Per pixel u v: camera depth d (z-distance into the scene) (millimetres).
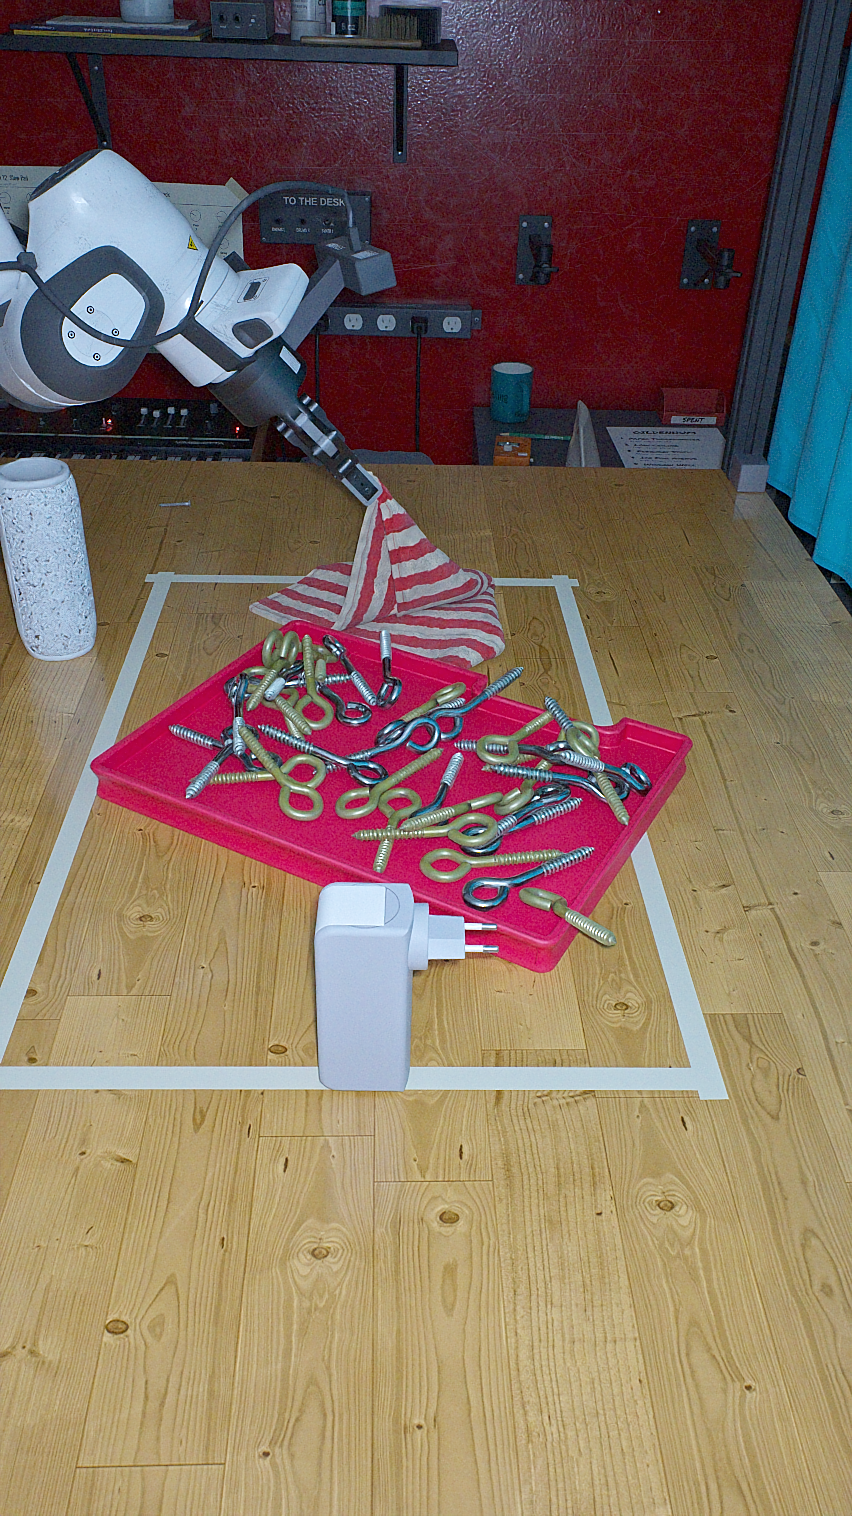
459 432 2426
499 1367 581
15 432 2123
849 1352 593
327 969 656
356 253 961
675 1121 705
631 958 816
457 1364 582
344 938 643
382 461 2177
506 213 2195
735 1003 785
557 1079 728
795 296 2283
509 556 1340
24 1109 699
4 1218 640
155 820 927
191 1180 662
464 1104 711
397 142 2105
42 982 782
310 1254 628
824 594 1284
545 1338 594
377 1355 584
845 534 1302
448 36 2038
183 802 898
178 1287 611
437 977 796
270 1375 575
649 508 1465
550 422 2319
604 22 2029
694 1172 676
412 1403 566
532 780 921
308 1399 566
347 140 2126
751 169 2159
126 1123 693
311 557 1323
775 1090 726
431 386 2373
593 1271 624
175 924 831
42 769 978
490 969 804
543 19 2026
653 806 941
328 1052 694
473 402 2392
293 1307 603
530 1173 672
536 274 2059
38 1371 574
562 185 2170
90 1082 716
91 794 952
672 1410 567
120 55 2050
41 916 834
